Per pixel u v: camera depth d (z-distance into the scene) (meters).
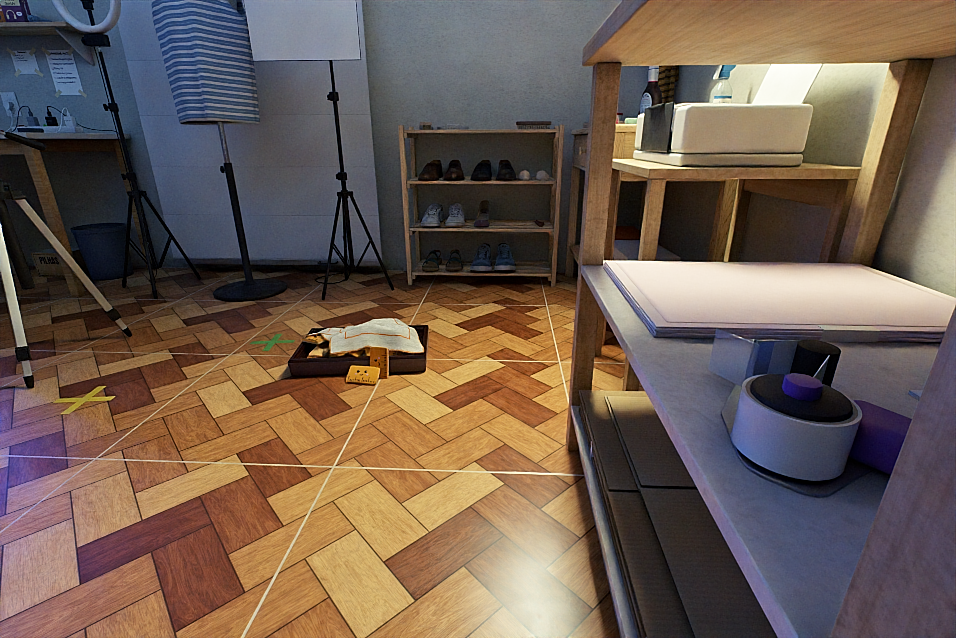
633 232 2.250
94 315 2.056
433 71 2.373
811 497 0.346
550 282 2.511
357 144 2.394
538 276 2.621
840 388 0.497
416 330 1.765
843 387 0.499
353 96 2.316
